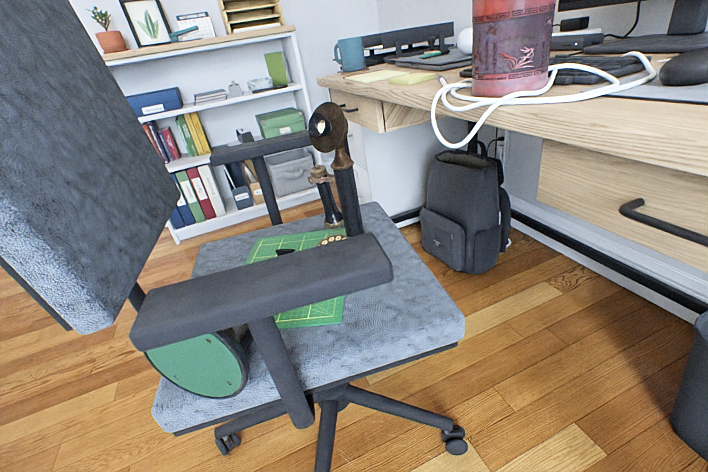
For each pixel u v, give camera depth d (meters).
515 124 0.455
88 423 1.013
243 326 0.501
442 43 1.441
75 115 0.475
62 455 0.937
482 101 0.492
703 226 0.319
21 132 0.369
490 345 1.044
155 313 0.315
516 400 0.886
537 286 1.231
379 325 0.526
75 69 0.517
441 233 1.292
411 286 0.593
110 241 0.451
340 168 0.588
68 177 0.416
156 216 0.603
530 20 0.458
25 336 1.412
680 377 0.874
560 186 0.451
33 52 0.436
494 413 0.865
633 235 0.382
